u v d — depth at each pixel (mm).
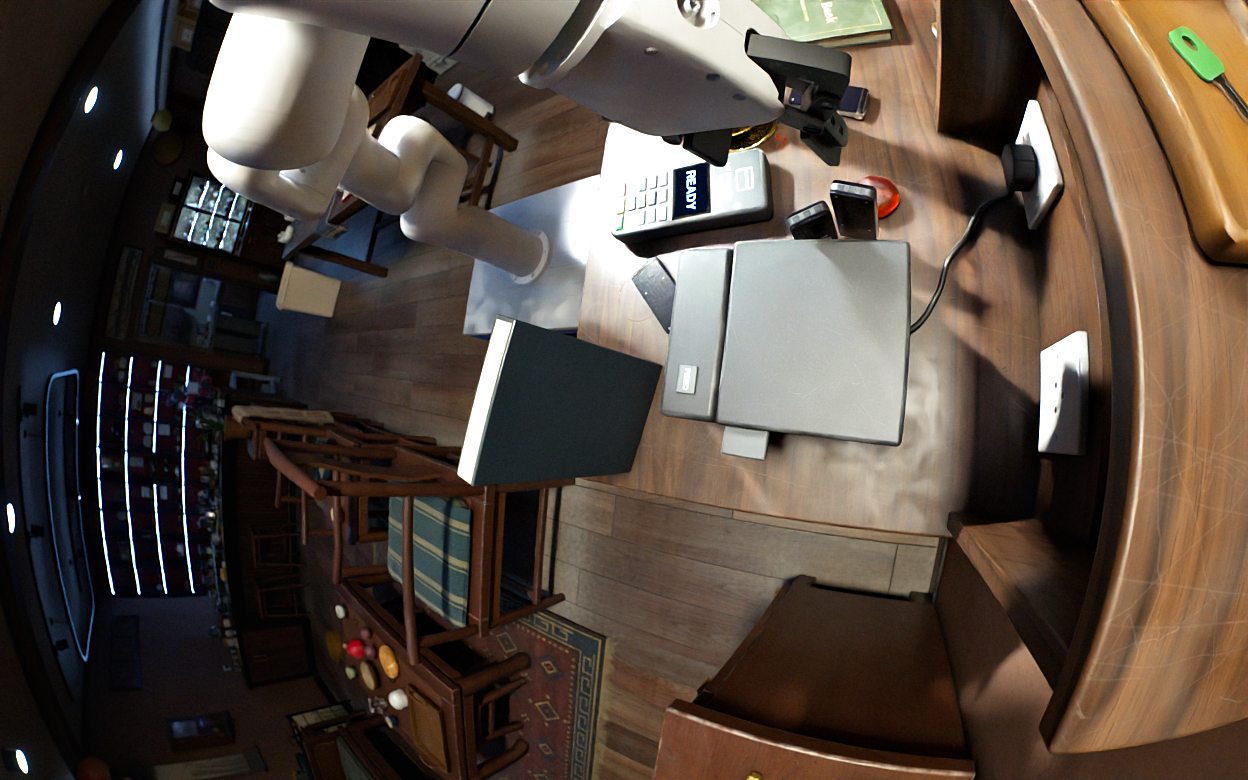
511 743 1544
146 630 2045
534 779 1450
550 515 1569
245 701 2116
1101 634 52
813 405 279
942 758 295
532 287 884
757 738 398
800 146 432
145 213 2724
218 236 3716
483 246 752
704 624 1205
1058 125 187
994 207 315
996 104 273
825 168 415
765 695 512
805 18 417
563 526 1532
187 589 3077
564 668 1443
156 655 1857
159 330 3155
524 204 942
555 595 1467
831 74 139
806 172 426
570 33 129
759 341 305
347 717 2224
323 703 2634
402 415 2225
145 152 2502
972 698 380
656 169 532
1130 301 60
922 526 327
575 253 833
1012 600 130
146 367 2983
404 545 950
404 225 638
